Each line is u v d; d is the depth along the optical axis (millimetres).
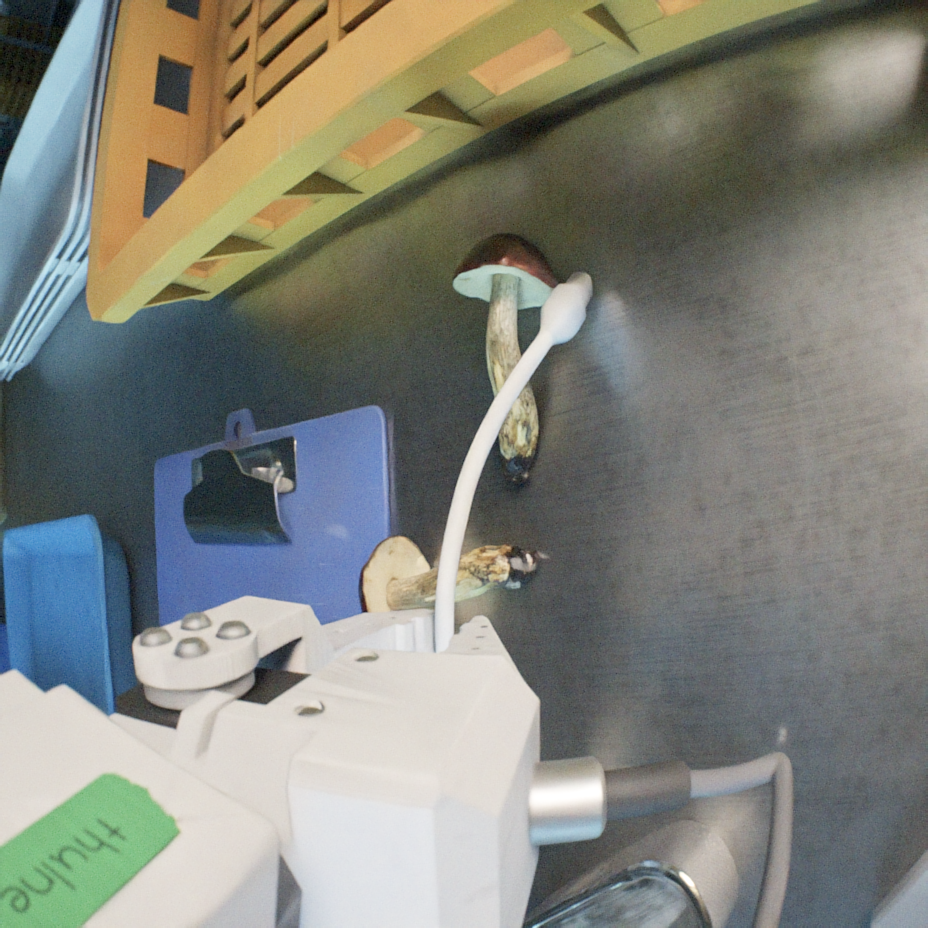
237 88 364
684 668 191
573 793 92
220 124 366
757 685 176
